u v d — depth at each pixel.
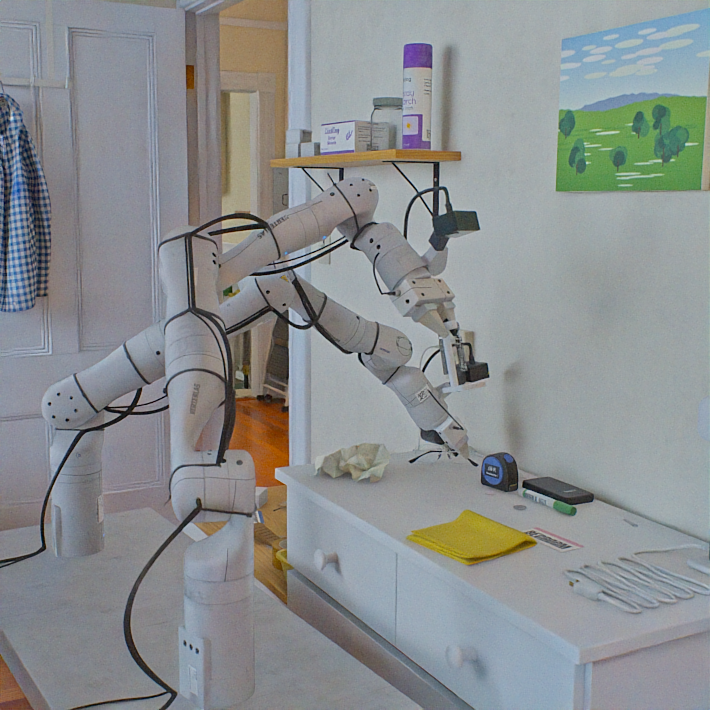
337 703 1.307
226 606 1.276
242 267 1.607
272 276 1.723
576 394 1.907
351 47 2.612
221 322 1.454
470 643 1.455
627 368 1.780
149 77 3.676
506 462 1.869
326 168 2.672
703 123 1.567
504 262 2.083
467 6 2.141
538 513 1.744
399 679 1.652
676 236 1.657
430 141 2.209
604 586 1.409
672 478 1.701
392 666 1.671
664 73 1.633
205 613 1.277
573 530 1.655
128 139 3.673
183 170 3.781
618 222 1.776
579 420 1.905
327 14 2.721
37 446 3.662
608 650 1.236
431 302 1.612
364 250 1.661
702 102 1.566
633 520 1.709
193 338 1.399
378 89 2.501
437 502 1.804
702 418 1.439
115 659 1.428
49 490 1.770
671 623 1.290
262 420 6.153
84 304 3.676
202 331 1.410
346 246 2.710
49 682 1.359
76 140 3.576
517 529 1.658
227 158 7.589
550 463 1.991
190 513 1.247
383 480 1.944
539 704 1.317
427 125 2.191
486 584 1.417
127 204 3.705
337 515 1.785
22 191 3.398
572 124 1.839
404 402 1.983
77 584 1.706
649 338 1.727
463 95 2.175
